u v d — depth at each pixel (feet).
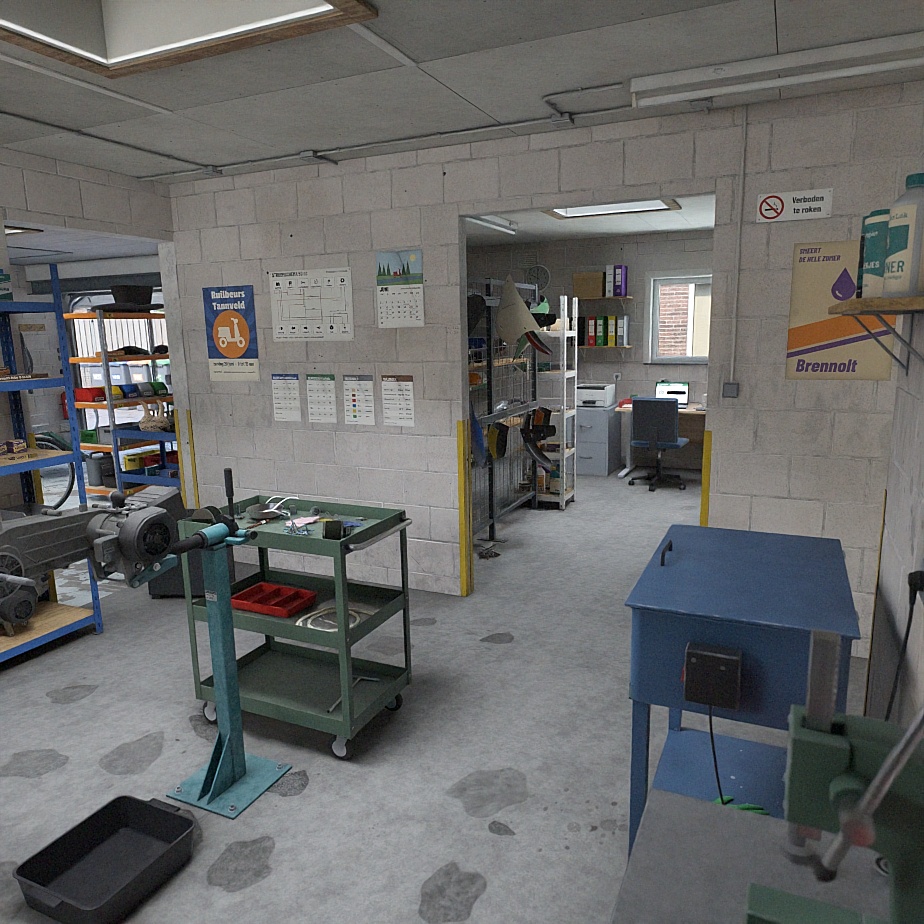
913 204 4.220
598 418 23.802
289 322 14.076
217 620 7.665
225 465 15.503
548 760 8.392
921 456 5.349
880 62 8.525
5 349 11.884
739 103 10.012
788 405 10.573
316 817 7.486
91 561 6.502
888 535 6.695
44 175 12.311
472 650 11.294
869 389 10.095
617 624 12.170
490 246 26.742
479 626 12.197
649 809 3.656
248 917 6.223
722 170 10.369
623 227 22.515
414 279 12.751
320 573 14.938
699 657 5.198
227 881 6.636
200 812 7.599
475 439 13.642
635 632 5.600
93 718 9.505
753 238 10.361
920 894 2.386
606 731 8.968
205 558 7.568
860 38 7.788
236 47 7.524
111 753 8.702
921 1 6.911
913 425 5.768
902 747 2.142
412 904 6.329
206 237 14.571
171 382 15.730
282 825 7.374
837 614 5.229
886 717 4.336
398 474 13.674
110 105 9.572
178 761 8.513
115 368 47.598
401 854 6.935
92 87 8.795
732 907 3.033
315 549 7.921
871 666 7.221
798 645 5.085
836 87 9.406
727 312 10.707
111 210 13.550
